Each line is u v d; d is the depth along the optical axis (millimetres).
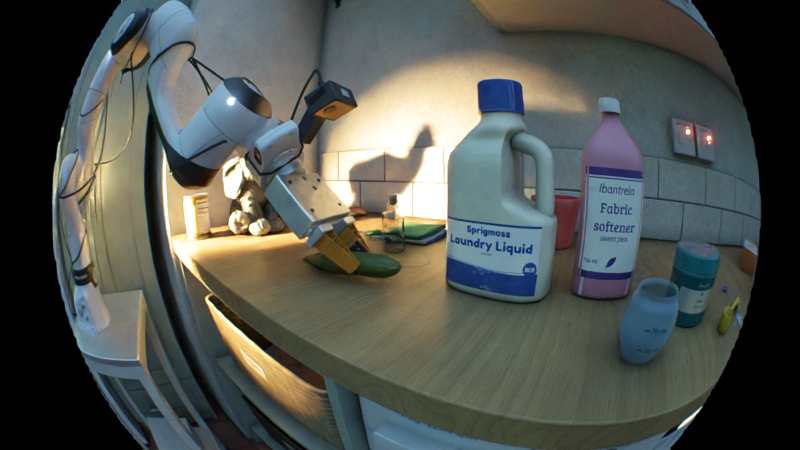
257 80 849
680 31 233
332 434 428
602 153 285
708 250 171
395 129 916
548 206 319
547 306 313
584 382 168
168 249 698
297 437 477
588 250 310
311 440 477
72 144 235
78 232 208
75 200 190
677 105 424
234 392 758
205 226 628
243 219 653
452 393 188
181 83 604
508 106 321
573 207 510
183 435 267
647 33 376
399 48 865
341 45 995
